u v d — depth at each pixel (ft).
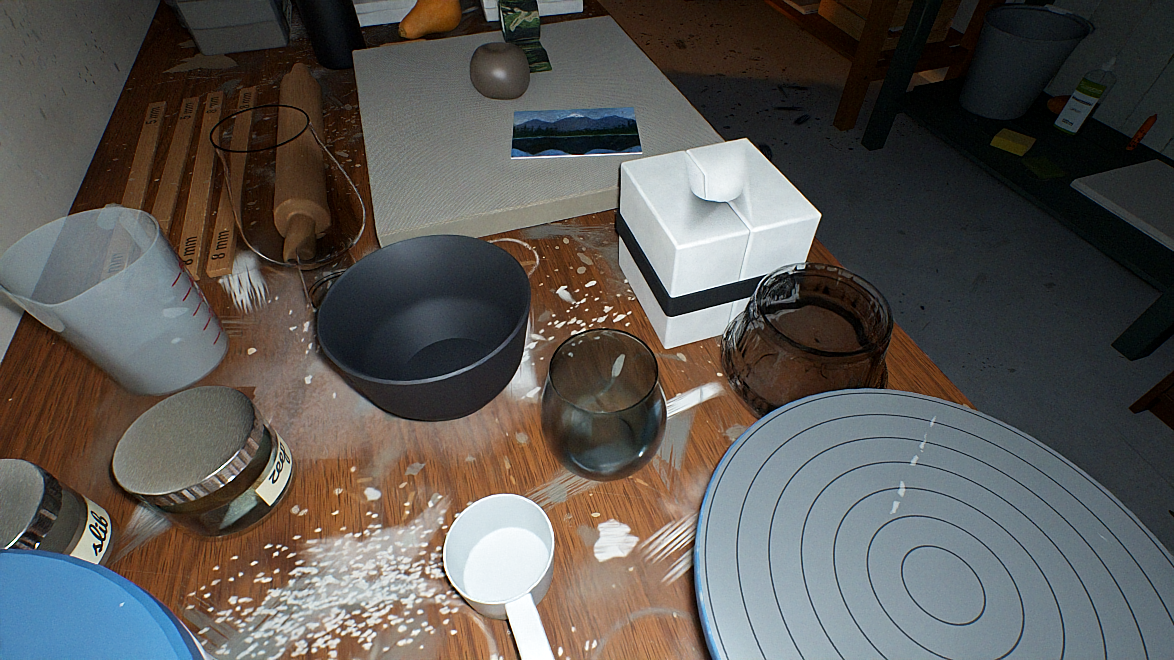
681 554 1.260
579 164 2.107
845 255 5.875
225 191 2.142
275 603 1.206
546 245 1.959
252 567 1.255
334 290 1.392
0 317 1.718
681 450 1.429
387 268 1.511
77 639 0.658
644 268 1.605
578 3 3.283
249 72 2.851
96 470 1.417
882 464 0.996
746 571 0.880
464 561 1.240
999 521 0.928
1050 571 0.877
